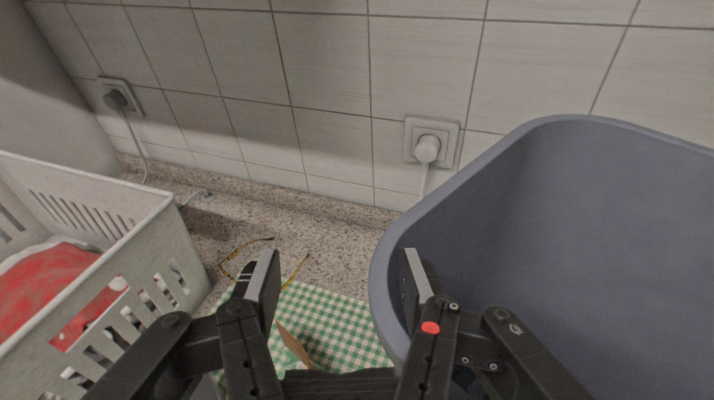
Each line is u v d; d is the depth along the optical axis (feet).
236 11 1.739
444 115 1.711
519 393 0.326
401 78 1.663
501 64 1.465
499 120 1.628
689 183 0.811
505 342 0.345
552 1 1.264
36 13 2.254
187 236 1.797
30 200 2.325
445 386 0.278
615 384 1.230
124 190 1.780
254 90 2.033
